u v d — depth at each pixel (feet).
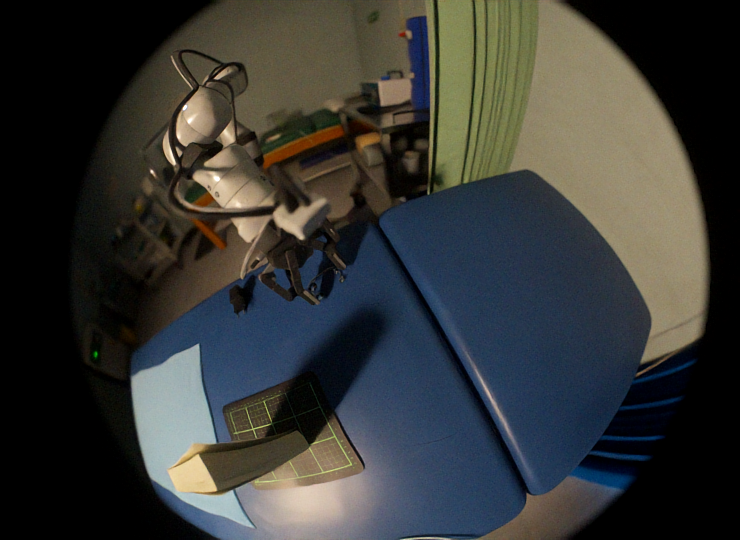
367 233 1.277
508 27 0.437
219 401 0.728
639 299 0.682
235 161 0.482
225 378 0.813
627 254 0.915
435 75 0.955
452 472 0.522
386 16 1.607
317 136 3.579
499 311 0.897
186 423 0.578
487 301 0.936
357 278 1.092
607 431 0.556
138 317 3.567
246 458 0.302
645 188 0.487
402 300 1.008
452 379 0.777
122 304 2.741
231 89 0.487
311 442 0.639
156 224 3.823
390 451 0.615
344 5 1.679
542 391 0.641
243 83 0.639
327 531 0.322
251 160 0.556
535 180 1.487
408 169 2.356
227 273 3.935
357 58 3.577
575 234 1.099
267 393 0.770
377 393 0.767
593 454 0.522
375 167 2.795
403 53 2.277
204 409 0.667
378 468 0.570
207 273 4.065
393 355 0.857
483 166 1.749
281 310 1.029
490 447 0.567
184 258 4.719
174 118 0.231
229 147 0.455
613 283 0.825
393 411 0.717
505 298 0.929
